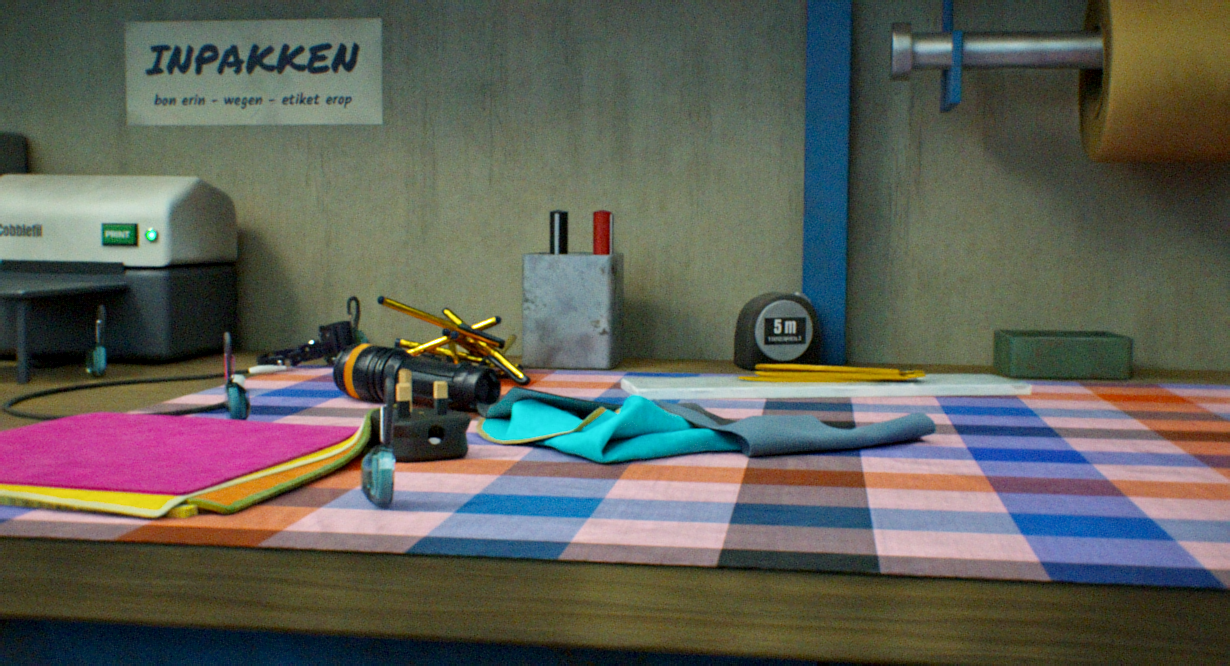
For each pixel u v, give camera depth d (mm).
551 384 1126
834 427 903
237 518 623
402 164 1377
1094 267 1286
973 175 1296
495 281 1373
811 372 1089
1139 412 982
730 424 878
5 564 592
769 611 544
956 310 1308
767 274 1332
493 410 910
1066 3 1271
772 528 609
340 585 570
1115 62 1079
